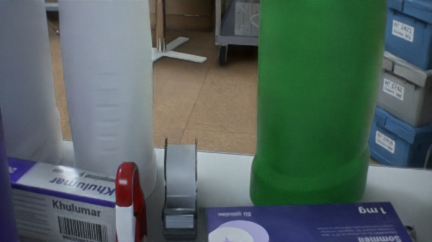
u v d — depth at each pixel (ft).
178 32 11.772
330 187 1.268
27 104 1.350
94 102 1.222
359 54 1.156
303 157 1.221
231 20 10.893
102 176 1.232
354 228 1.140
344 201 1.311
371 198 1.416
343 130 1.224
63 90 9.232
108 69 1.190
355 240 1.108
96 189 1.188
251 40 9.858
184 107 8.750
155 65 10.201
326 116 1.185
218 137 7.950
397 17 6.600
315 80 1.140
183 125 8.243
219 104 8.858
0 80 1.262
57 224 1.220
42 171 1.245
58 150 1.505
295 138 1.202
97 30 1.155
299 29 1.096
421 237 1.284
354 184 1.308
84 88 1.215
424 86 6.370
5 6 1.222
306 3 1.071
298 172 1.239
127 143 1.282
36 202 1.209
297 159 1.224
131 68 1.217
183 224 1.176
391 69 6.765
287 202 1.268
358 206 1.205
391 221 1.161
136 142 1.299
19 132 1.346
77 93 1.233
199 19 11.756
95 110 1.231
